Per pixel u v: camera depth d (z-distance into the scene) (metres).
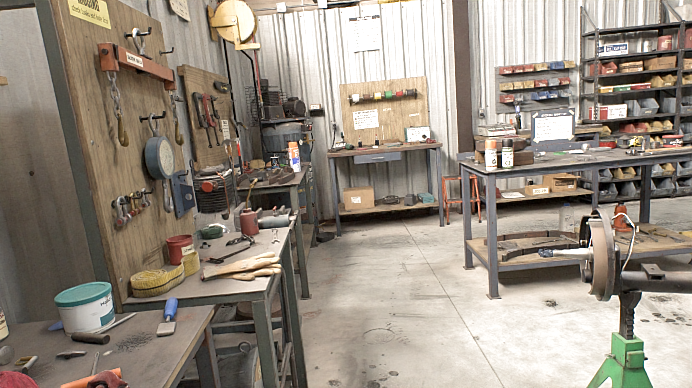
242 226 1.756
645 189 3.338
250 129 4.959
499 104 5.000
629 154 2.799
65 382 0.830
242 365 1.544
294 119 4.521
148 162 1.372
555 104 5.013
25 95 1.401
